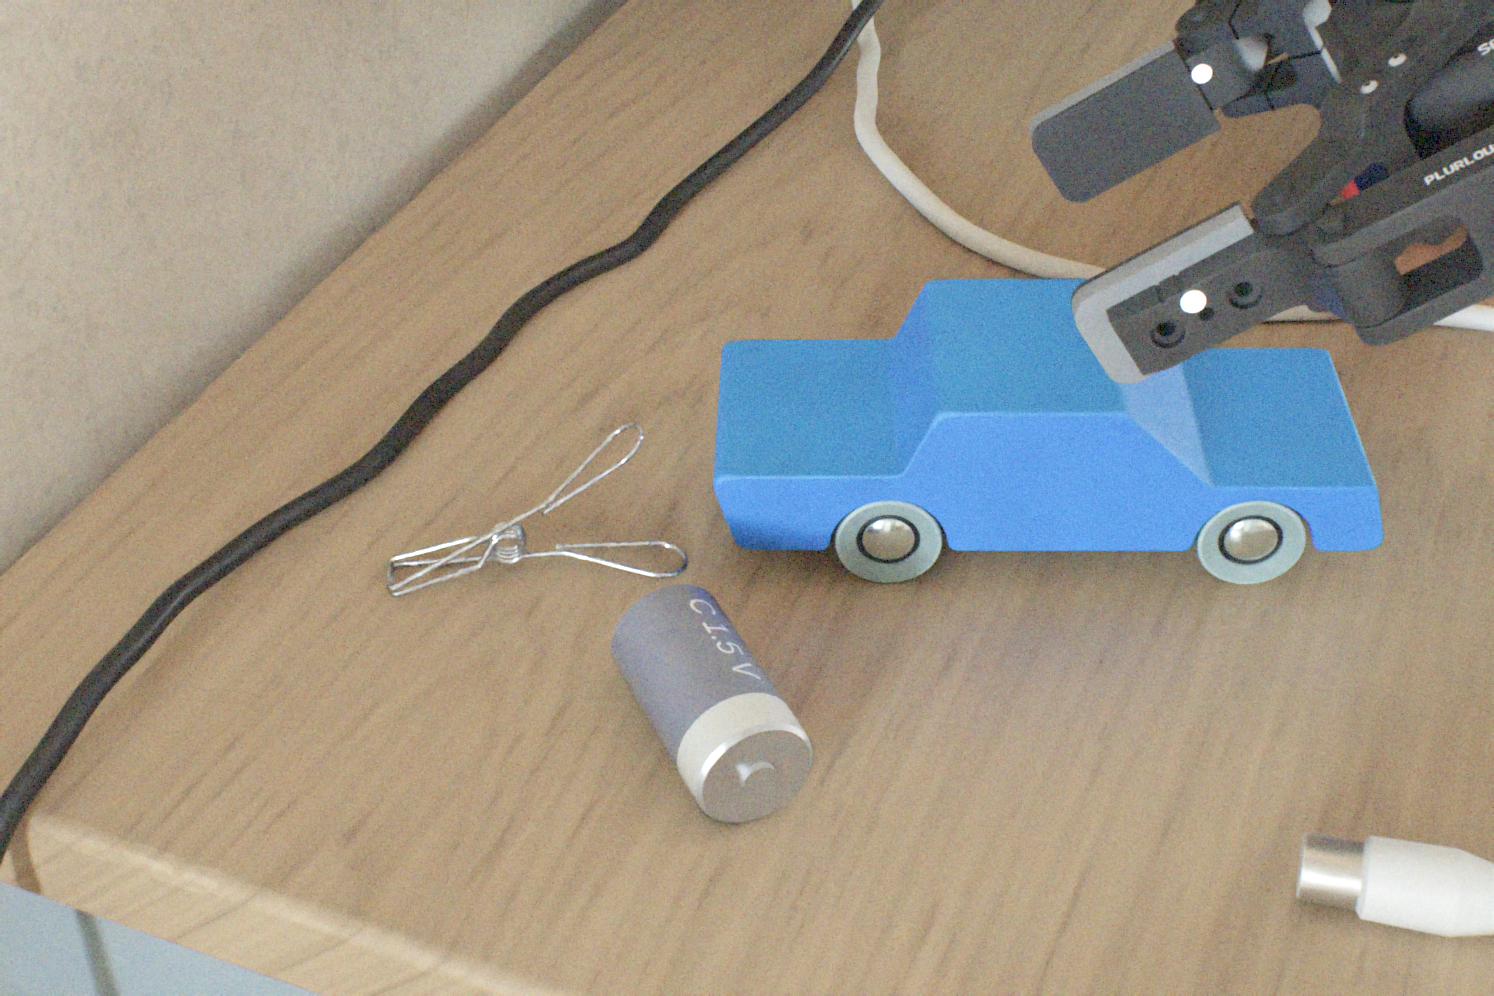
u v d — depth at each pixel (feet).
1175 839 1.375
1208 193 2.058
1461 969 1.282
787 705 1.489
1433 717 1.459
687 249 2.002
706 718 1.367
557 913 1.340
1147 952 1.300
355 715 1.494
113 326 1.775
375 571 1.624
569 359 1.855
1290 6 1.453
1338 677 1.495
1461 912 1.273
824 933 1.320
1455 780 1.410
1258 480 1.525
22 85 1.609
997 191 2.074
